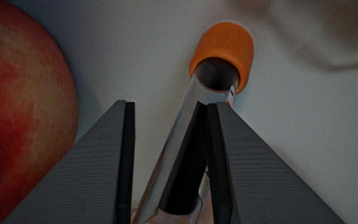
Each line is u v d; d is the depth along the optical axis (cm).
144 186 20.8
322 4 13.4
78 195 8.0
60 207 7.7
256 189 8.3
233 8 14.3
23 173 12.4
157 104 17.5
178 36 15.4
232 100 12.7
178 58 16.0
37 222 7.3
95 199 7.9
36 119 12.5
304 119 16.3
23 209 7.6
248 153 9.2
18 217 7.4
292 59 14.9
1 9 13.1
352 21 13.5
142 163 19.8
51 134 13.1
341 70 14.7
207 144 10.8
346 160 16.9
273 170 8.8
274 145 17.4
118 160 8.8
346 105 15.4
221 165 9.2
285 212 7.8
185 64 16.1
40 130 12.6
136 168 20.1
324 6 13.4
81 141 9.3
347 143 16.4
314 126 16.3
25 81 12.4
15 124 11.9
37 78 12.8
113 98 17.9
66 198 7.9
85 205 7.8
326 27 13.9
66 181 8.2
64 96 14.0
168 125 18.1
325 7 13.4
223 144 9.7
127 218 8.4
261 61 15.2
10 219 7.4
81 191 8.0
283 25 14.2
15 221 7.3
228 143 9.5
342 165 17.1
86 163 8.7
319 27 13.9
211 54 13.3
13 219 7.4
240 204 8.0
